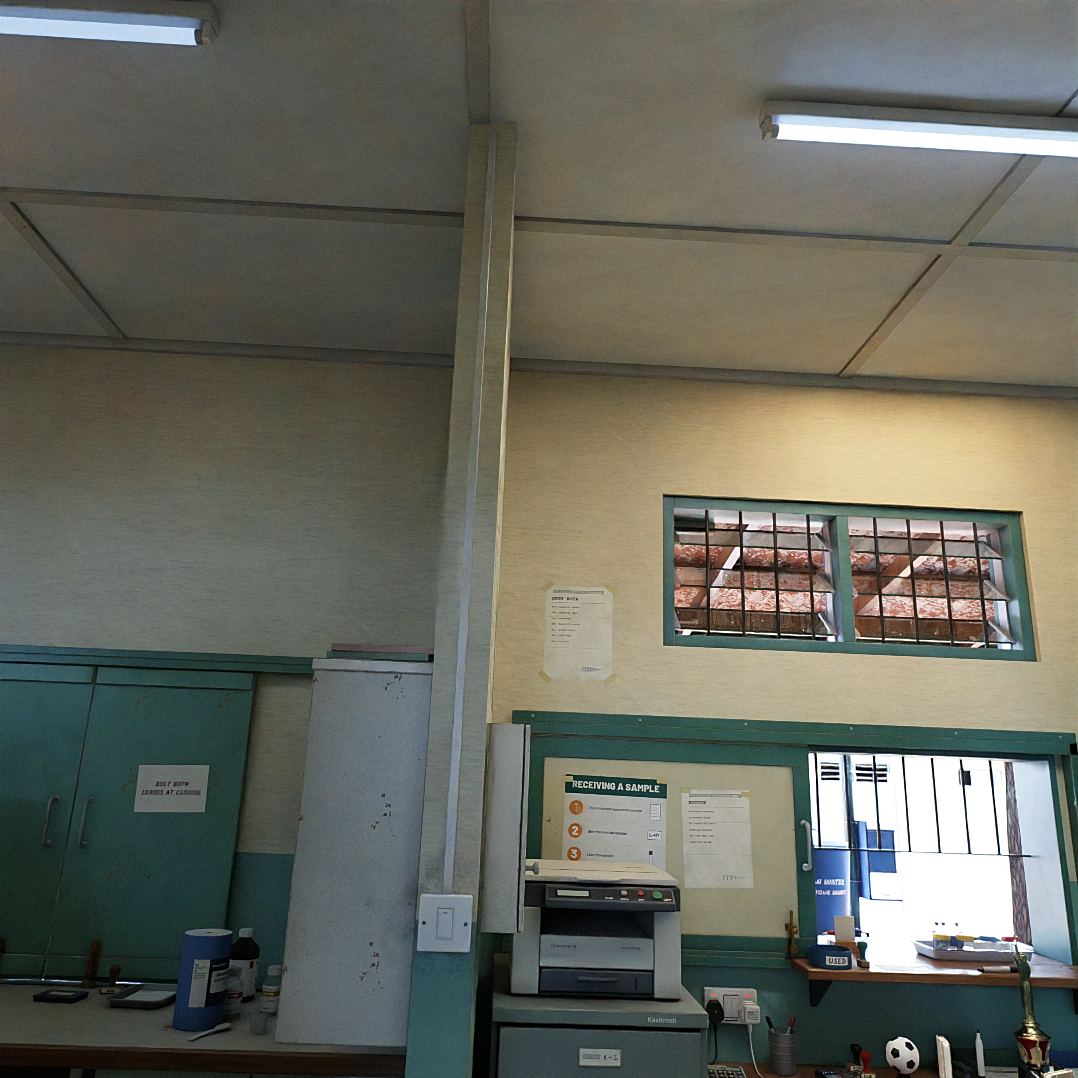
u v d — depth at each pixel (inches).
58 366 114.28
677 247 91.24
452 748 59.83
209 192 85.42
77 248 95.55
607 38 66.03
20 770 99.10
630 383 116.88
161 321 110.48
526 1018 72.36
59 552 107.55
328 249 93.95
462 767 60.00
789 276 95.60
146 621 105.67
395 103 73.21
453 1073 54.91
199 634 105.49
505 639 106.80
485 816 62.59
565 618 107.74
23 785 98.67
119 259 97.31
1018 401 118.44
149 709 101.49
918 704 106.63
